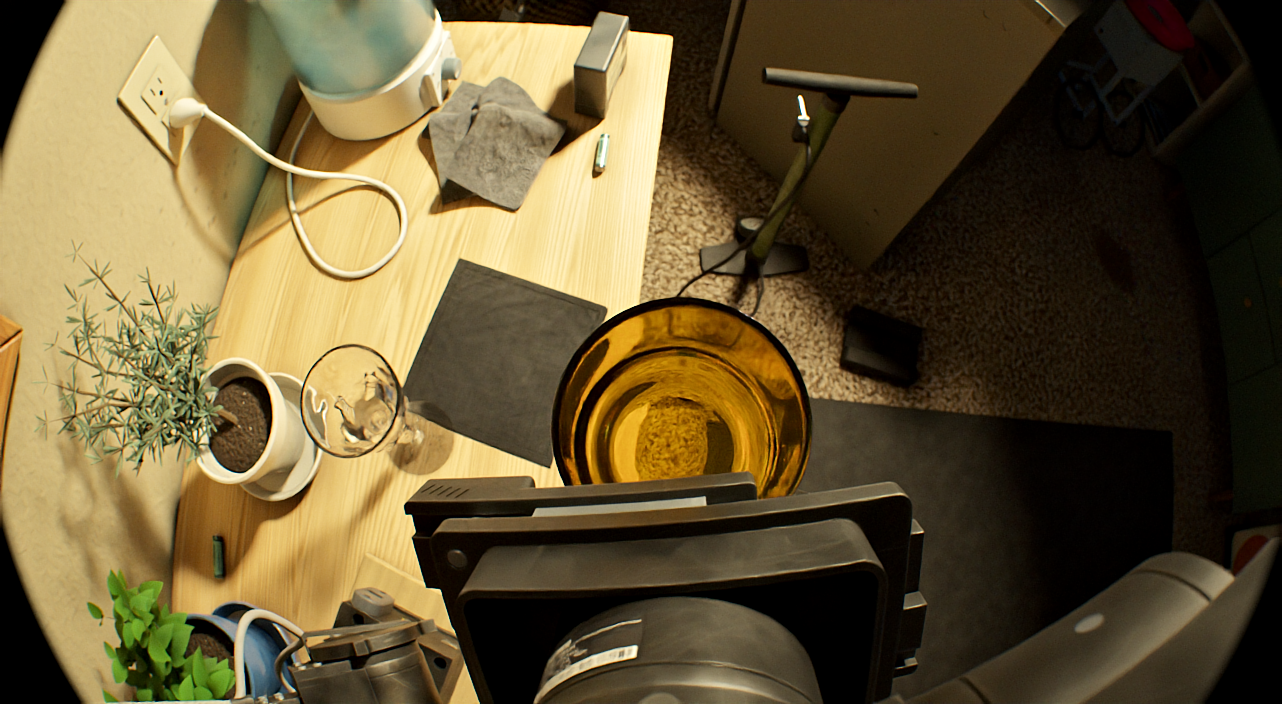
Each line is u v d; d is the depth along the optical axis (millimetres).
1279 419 993
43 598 239
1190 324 1532
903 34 894
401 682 277
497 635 122
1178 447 1379
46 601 242
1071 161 1686
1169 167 1776
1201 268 1624
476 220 568
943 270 1495
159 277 421
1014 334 1453
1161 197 1706
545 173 588
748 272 1436
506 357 528
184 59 383
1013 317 1469
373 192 573
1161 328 1511
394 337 527
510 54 638
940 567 1247
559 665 95
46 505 265
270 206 563
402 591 449
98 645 297
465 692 425
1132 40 1234
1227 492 1225
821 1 993
